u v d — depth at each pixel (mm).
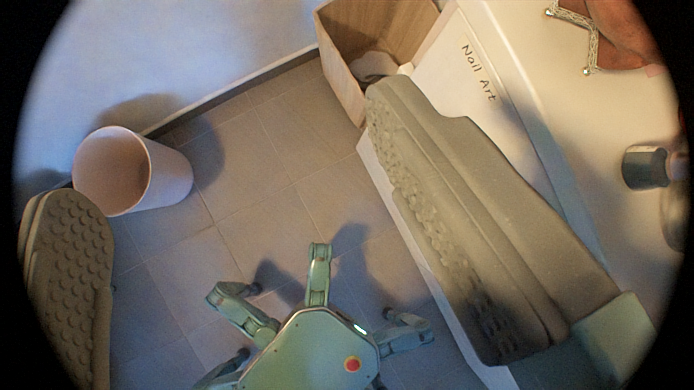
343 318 779
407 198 79
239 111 1004
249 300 1000
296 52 939
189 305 984
